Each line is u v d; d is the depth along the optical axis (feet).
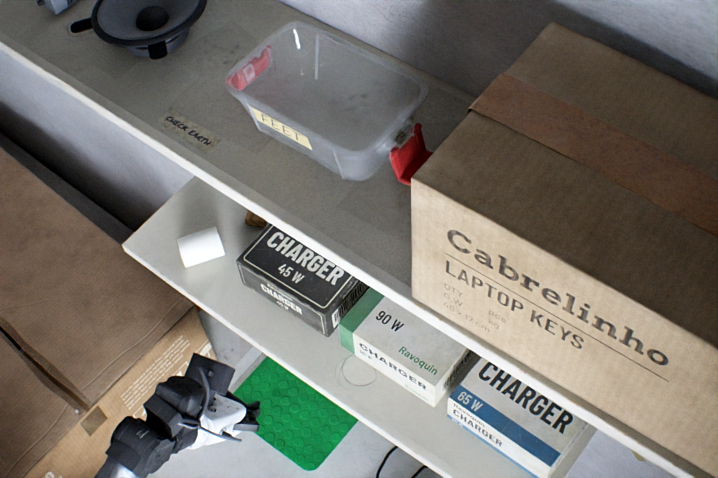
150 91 3.077
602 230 1.975
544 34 2.352
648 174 2.057
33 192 5.817
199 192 4.314
